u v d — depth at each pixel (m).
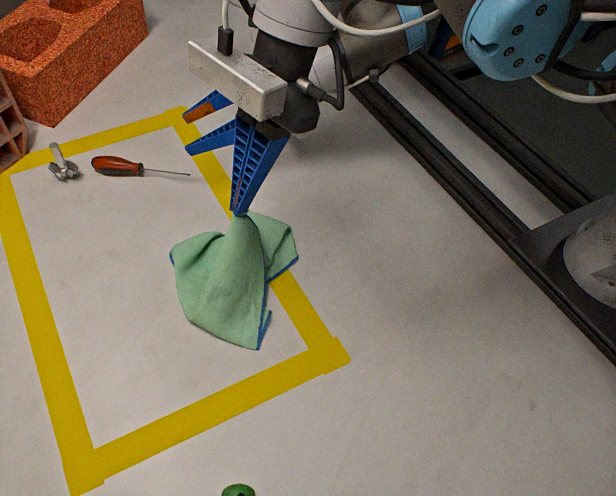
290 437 0.487
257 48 0.365
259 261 0.544
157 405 0.505
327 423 0.495
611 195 0.614
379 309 0.566
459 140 0.721
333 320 0.558
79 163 0.693
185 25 0.882
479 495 0.459
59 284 0.584
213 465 0.473
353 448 0.482
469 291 0.580
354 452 0.480
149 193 0.663
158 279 0.588
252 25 0.373
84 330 0.551
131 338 0.546
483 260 0.604
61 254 0.608
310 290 0.580
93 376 0.521
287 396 0.510
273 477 0.467
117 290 0.579
